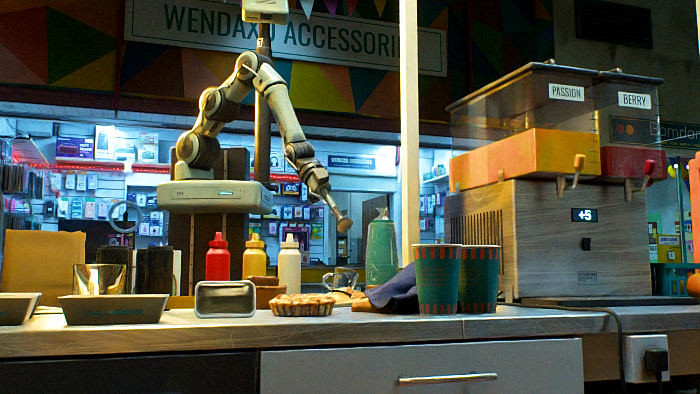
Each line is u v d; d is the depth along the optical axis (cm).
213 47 521.2
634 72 675.3
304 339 93.7
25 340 81.4
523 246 148.2
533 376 106.0
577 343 109.8
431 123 598.4
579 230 154.2
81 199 684.2
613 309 126.9
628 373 112.9
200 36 518.6
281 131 171.6
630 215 160.0
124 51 499.3
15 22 475.0
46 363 81.9
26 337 81.4
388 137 633.0
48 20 483.0
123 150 701.5
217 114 183.1
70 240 135.3
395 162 825.4
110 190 702.0
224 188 179.8
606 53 665.4
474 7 615.9
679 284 164.8
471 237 166.4
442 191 815.4
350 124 570.1
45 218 676.6
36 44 478.1
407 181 177.2
